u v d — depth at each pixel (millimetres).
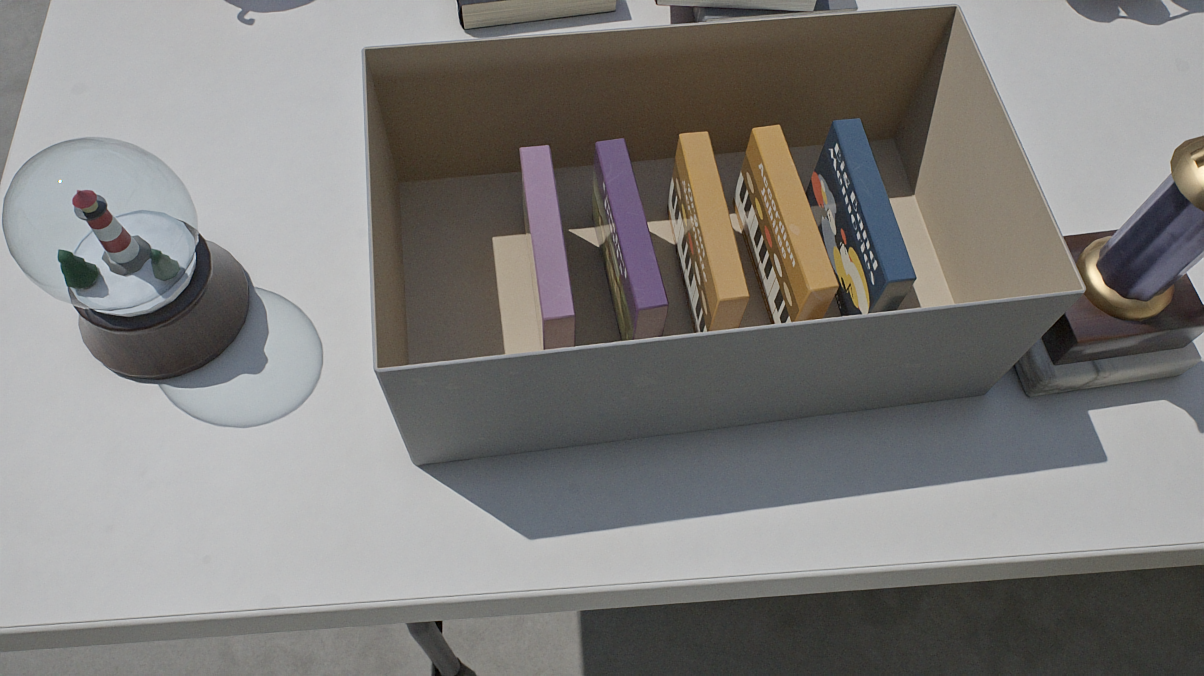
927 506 496
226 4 639
